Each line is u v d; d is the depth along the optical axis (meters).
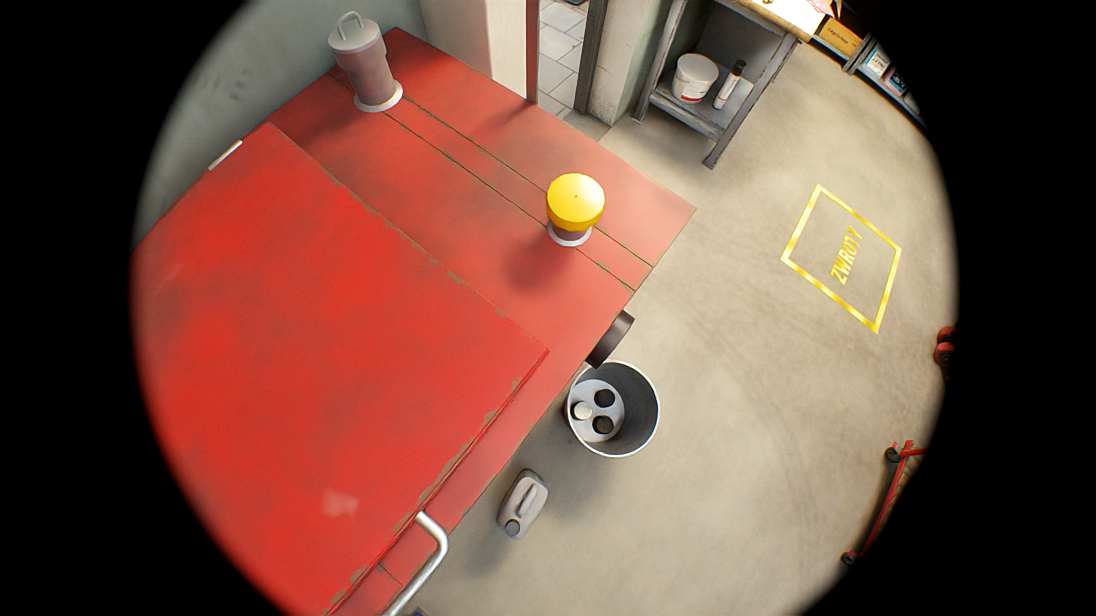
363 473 0.273
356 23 0.448
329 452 0.277
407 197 0.478
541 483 1.236
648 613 1.244
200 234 0.338
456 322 0.320
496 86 0.556
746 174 1.989
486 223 0.469
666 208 0.490
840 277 1.789
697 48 2.018
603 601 1.258
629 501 1.393
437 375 0.303
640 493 1.404
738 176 1.980
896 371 1.621
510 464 1.424
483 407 0.296
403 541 0.340
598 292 0.443
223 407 0.282
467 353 0.311
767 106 2.205
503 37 0.618
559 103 2.101
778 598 1.257
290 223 0.346
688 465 1.448
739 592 1.272
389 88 0.519
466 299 0.327
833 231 1.890
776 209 1.916
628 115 2.094
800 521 1.373
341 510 0.262
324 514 0.260
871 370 1.619
